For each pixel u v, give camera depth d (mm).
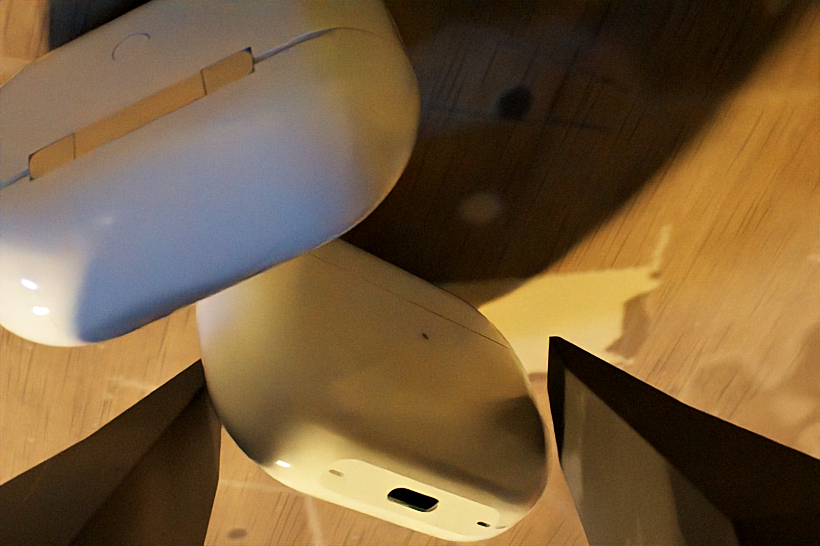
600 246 223
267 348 171
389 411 174
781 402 267
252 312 175
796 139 216
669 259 229
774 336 251
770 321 247
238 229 140
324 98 138
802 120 213
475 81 193
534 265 222
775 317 247
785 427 274
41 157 147
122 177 139
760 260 235
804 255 237
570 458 189
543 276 224
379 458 174
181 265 141
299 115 137
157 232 139
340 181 140
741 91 206
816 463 142
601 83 198
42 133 150
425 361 188
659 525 152
